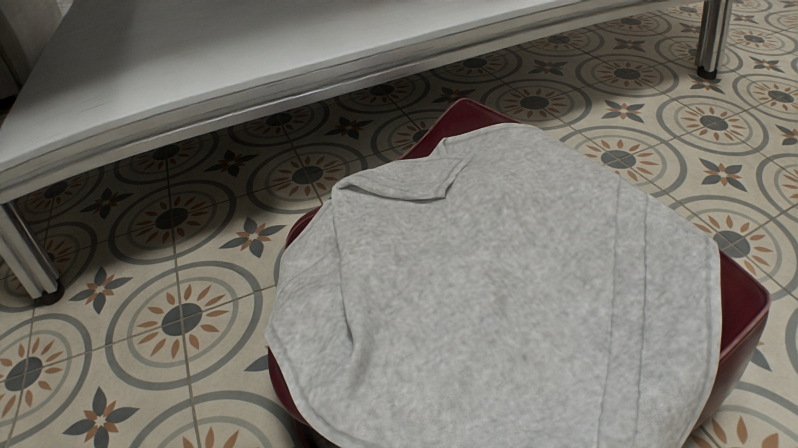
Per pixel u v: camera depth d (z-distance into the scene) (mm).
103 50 789
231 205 804
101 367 578
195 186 858
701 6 1296
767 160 742
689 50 1072
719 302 361
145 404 534
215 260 706
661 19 1225
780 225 630
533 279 454
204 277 682
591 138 838
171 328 618
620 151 801
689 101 900
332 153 892
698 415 341
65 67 760
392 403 373
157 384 554
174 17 869
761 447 417
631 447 319
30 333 629
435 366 387
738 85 935
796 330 503
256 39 718
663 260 417
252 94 621
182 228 771
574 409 358
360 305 423
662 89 943
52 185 923
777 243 606
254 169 879
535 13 714
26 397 547
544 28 735
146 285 682
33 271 629
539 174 519
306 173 852
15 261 609
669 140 811
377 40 661
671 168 753
